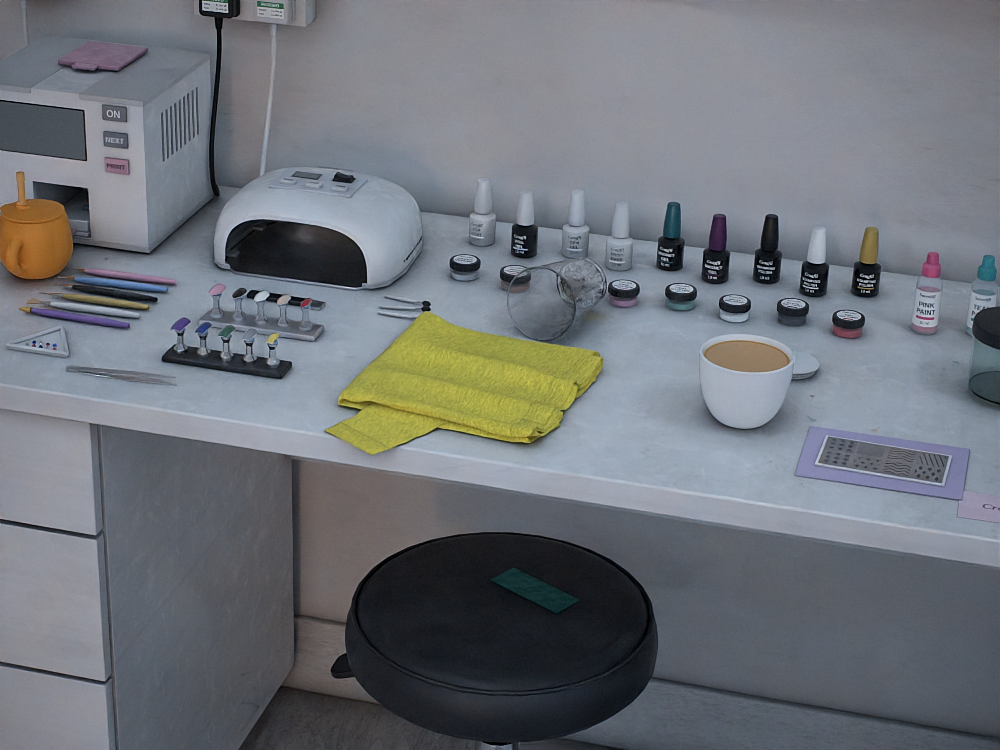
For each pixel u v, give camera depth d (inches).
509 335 90.74
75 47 101.42
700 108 98.73
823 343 91.05
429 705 87.09
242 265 96.49
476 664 87.48
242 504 104.46
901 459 81.04
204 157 102.52
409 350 87.50
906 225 98.39
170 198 99.12
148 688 95.60
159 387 85.03
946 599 105.88
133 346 88.49
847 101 96.70
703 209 100.76
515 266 95.62
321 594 116.01
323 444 81.91
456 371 86.30
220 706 105.52
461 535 97.89
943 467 80.53
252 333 86.26
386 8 100.85
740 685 111.21
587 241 98.81
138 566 92.38
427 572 93.99
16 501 88.08
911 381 87.85
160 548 94.62
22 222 92.82
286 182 96.01
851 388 87.05
